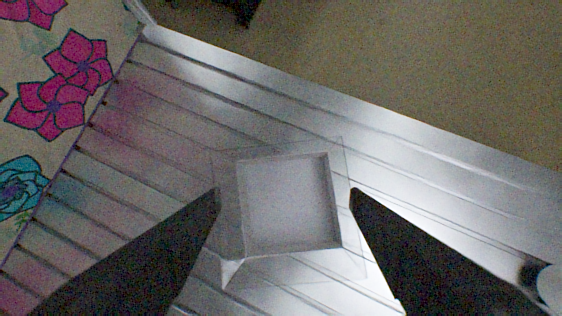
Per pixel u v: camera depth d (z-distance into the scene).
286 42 1.418
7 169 0.373
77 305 0.059
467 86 1.270
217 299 0.381
